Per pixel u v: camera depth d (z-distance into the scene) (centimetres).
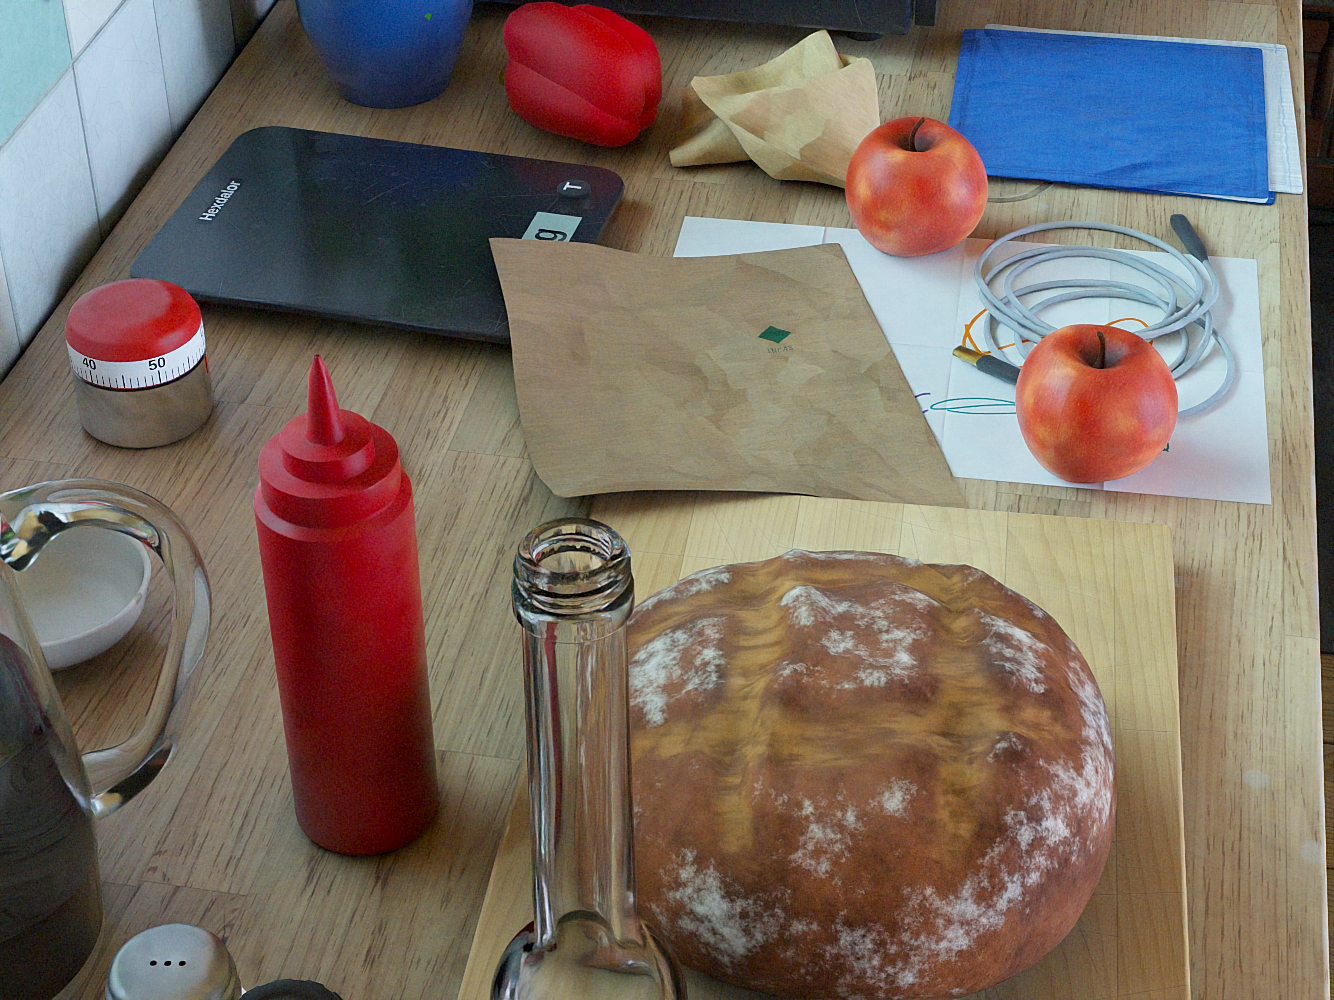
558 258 122.1
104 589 103.9
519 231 124.9
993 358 117.1
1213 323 120.8
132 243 127.7
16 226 118.3
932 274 124.6
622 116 132.0
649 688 84.6
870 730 81.5
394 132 137.0
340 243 124.1
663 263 124.8
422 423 114.6
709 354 118.7
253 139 132.8
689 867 80.0
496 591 104.6
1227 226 128.2
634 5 144.4
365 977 87.4
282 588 84.8
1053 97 138.8
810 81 130.0
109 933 89.2
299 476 82.8
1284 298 122.6
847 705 81.9
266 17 148.7
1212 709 98.3
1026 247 126.6
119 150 129.7
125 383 110.6
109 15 126.9
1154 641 98.6
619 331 119.6
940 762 80.7
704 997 83.9
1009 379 116.0
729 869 79.6
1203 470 111.1
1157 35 145.8
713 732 82.6
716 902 79.6
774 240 127.4
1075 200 130.5
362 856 92.2
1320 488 260.2
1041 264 125.3
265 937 88.9
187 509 109.4
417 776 90.9
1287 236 127.4
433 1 134.5
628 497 106.6
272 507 83.3
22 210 118.8
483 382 117.2
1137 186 130.8
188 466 112.0
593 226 125.2
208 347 119.8
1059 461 108.2
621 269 123.3
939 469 111.0
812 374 117.3
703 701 82.9
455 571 105.8
